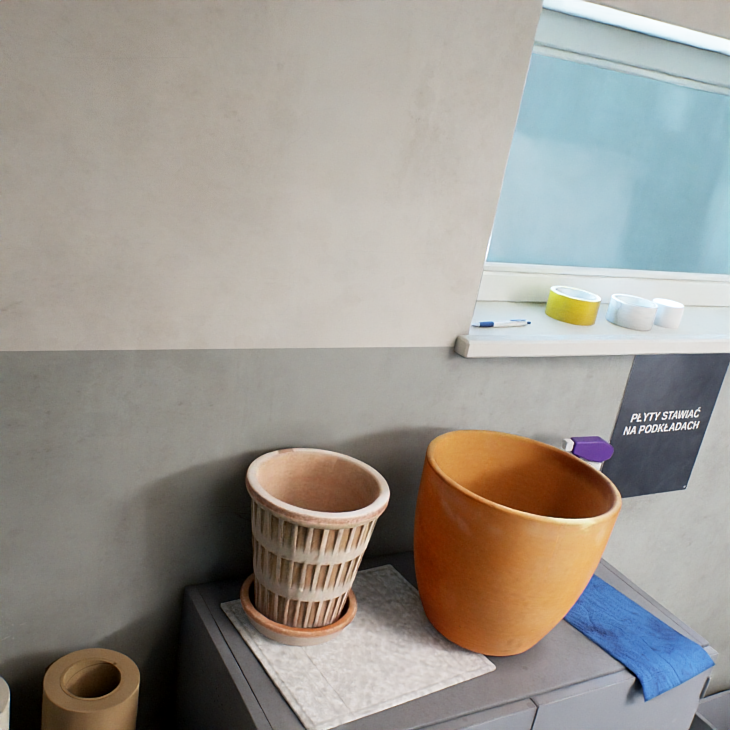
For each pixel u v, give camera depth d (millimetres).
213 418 1217
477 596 1178
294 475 1278
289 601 1192
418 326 1330
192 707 1293
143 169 1030
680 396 1724
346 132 1139
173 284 1107
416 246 1268
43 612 1209
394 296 1285
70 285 1043
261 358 1215
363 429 1359
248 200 1111
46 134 962
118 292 1076
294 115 1095
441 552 1193
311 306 1221
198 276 1119
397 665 1213
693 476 1865
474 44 1180
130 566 1249
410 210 1237
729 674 2335
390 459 1413
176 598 1313
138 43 971
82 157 991
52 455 1120
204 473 1246
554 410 1560
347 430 1344
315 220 1169
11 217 979
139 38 969
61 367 1079
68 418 1110
